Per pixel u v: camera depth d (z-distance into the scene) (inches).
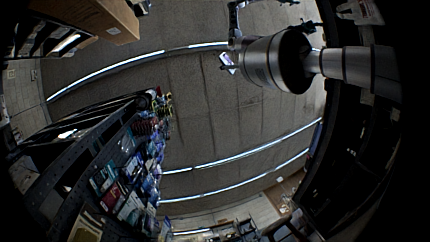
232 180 119.93
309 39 88.81
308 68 15.30
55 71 54.90
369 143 15.95
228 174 115.38
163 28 69.43
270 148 116.14
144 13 44.71
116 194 12.69
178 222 115.99
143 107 30.55
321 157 32.22
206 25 73.42
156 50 73.14
